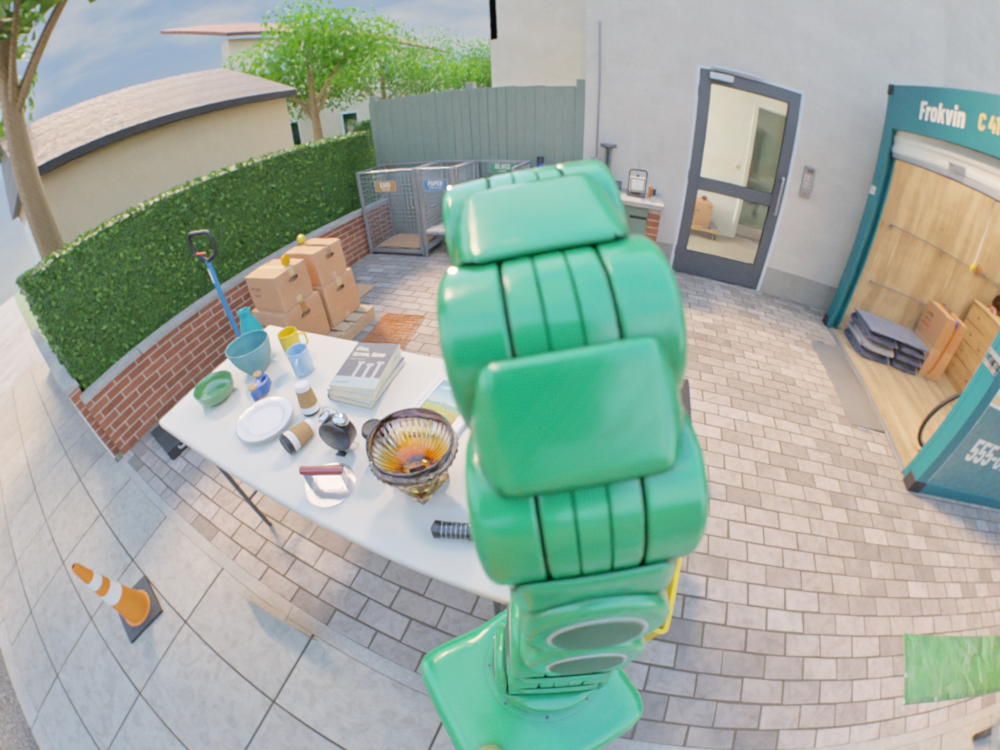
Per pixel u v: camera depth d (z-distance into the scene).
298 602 1.286
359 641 1.183
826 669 0.848
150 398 2.048
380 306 3.136
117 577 1.217
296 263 2.187
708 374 2.279
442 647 0.532
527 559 0.152
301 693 1.000
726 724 0.824
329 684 1.042
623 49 2.339
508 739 0.407
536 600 0.171
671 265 3.534
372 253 4.177
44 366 3.053
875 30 1.044
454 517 0.812
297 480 0.893
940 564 0.939
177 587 1.254
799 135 2.146
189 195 2.063
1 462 1.672
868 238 2.072
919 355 1.994
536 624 0.183
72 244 1.357
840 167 2.105
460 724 0.428
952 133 0.739
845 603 1.030
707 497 0.139
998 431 0.802
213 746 0.754
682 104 2.479
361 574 1.402
